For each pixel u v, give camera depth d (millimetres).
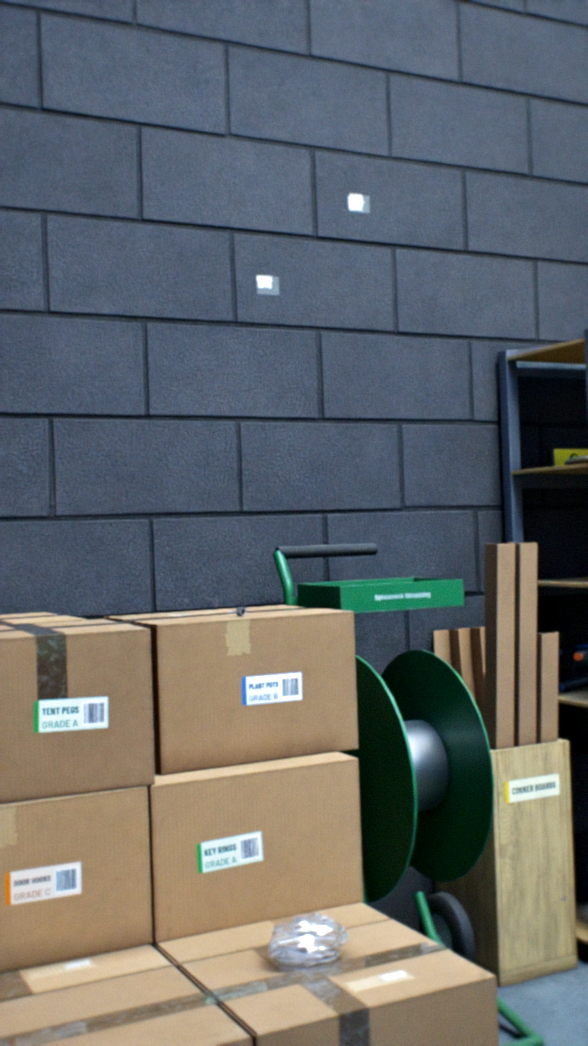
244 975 1736
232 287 2717
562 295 3159
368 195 2889
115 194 2591
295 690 2090
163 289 2635
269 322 2755
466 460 3000
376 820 2316
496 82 3078
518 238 3096
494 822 2665
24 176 2498
